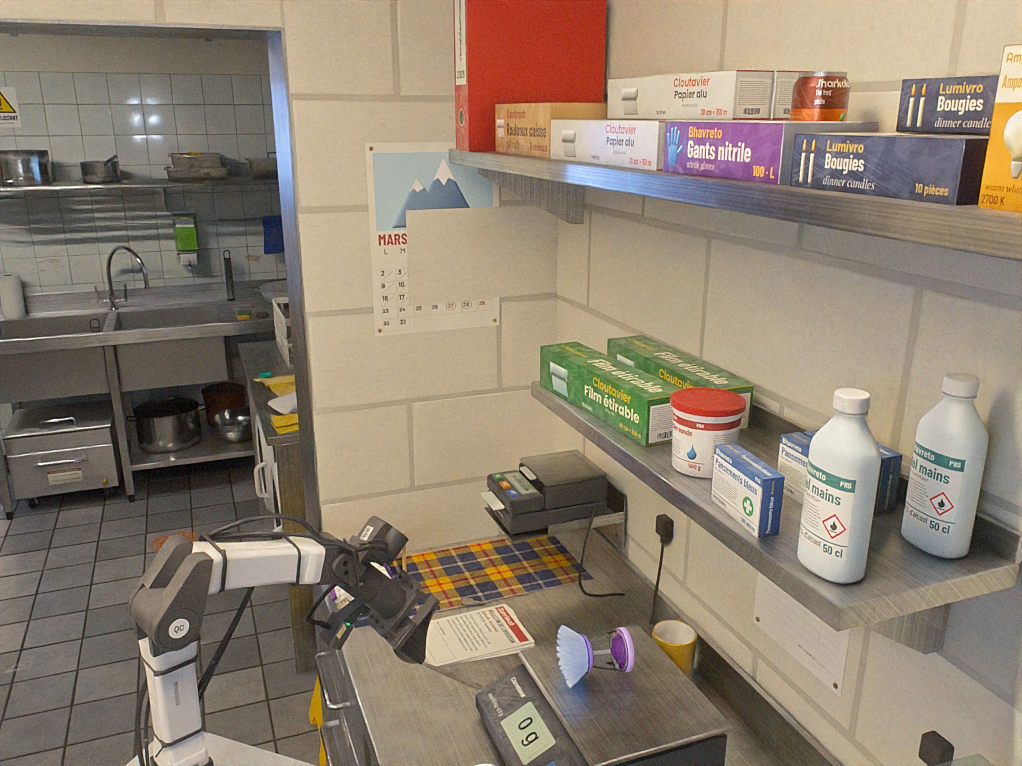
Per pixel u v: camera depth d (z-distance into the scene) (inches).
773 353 51.43
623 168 43.78
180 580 42.41
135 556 150.09
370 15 67.86
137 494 174.57
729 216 54.01
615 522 71.28
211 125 180.30
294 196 69.70
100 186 163.16
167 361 167.39
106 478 169.23
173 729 44.63
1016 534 36.26
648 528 68.77
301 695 114.18
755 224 51.67
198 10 63.49
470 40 60.84
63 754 103.77
